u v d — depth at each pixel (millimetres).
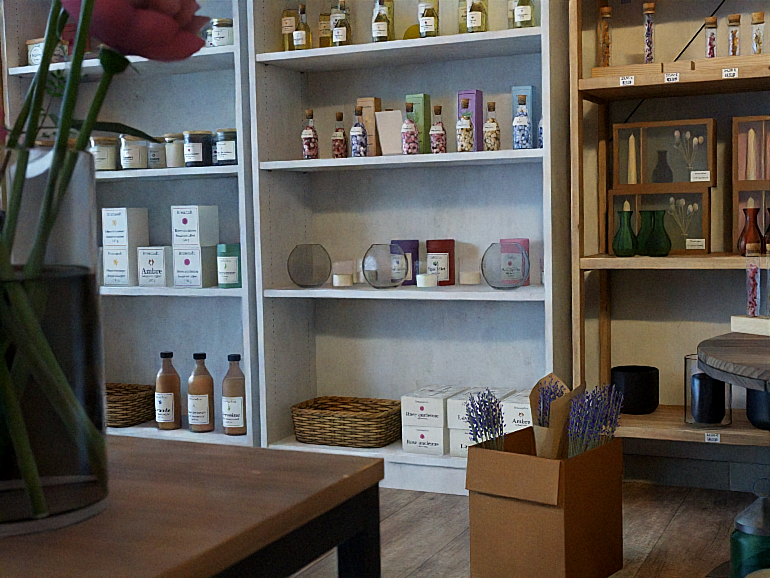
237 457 786
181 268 2845
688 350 2527
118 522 625
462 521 2308
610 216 2418
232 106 3006
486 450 1891
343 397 2877
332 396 2886
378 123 2650
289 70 2804
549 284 2369
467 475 1910
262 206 2687
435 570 1997
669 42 2490
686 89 2329
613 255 2401
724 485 2510
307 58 2619
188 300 3123
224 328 3077
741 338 1810
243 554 602
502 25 2652
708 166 2321
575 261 2322
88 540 591
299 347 2868
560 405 1973
